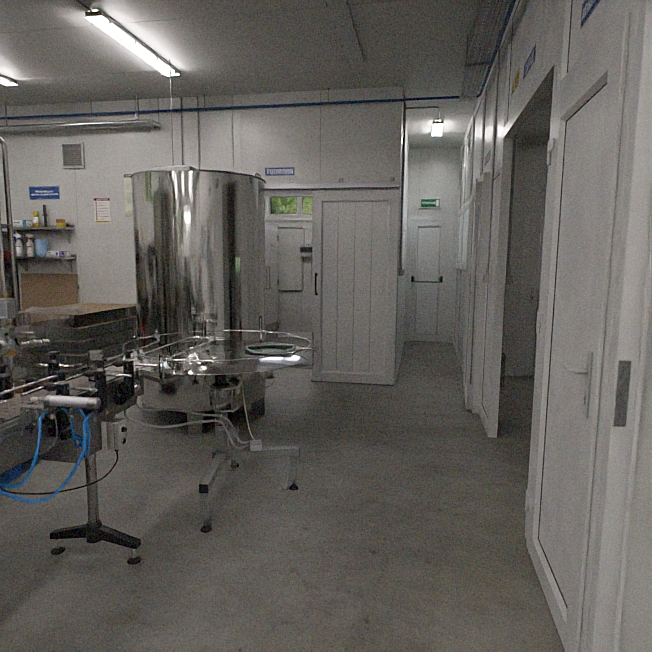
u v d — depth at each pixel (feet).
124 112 19.552
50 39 14.230
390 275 18.485
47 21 13.138
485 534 8.794
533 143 19.618
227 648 6.182
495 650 6.186
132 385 7.883
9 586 7.305
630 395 4.988
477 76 14.676
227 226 13.255
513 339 20.663
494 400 13.457
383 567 7.830
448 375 20.803
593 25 6.238
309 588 7.317
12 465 5.860
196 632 6.441
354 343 19.092
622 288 4.885
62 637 6.337
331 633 6.443
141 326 13.921
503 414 15.623
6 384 6.757
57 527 8.904
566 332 6.766
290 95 18.556
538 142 19.582
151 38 14.109
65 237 20.616
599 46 5.607
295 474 10.392
